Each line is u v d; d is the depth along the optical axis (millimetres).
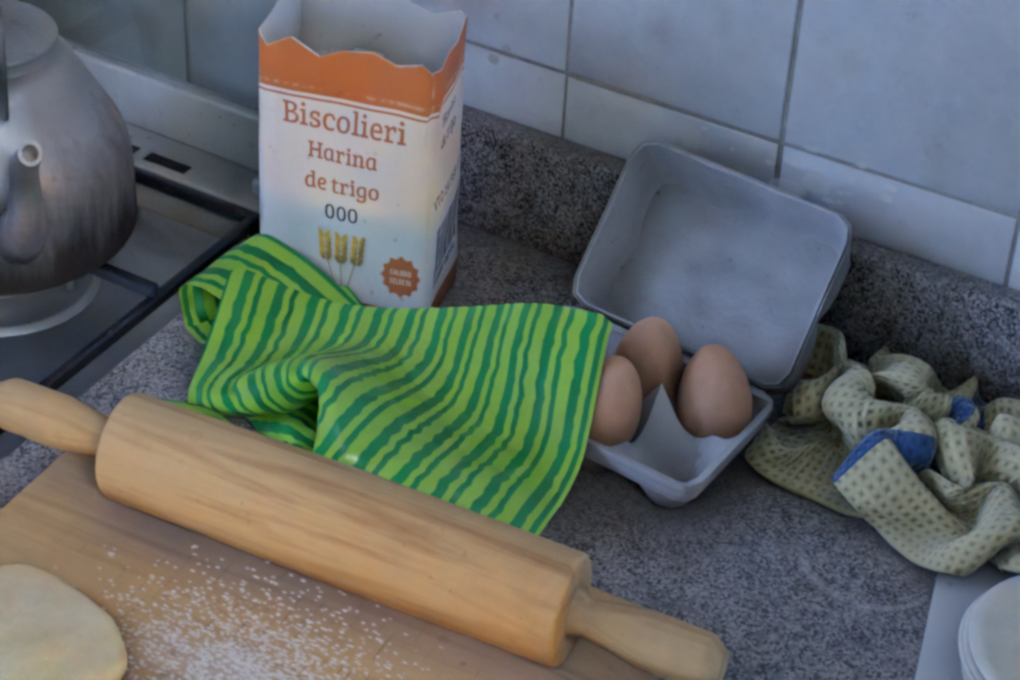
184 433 1047
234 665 993
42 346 1294
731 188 1244
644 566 1103
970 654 1040
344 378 1102
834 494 1158
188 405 1145
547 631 977
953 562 1098
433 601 998
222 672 990
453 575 991
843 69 1209
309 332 1219
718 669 967
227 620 1019
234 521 1031
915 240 1234
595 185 1305
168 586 1036
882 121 1211
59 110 1252
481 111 1345
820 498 1154
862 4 1186
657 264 1264
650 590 1087
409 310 1219
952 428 1151
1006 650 1040
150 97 1415
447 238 1269
